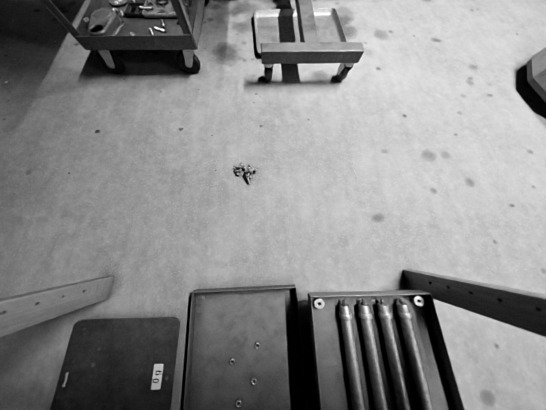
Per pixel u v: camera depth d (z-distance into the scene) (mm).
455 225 602
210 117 743
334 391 397
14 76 812
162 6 755
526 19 972
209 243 578
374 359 396
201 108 759
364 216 610
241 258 564
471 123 741
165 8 751
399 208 620
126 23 722
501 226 602
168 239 582
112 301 523
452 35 925
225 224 599
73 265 554
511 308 310
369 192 639
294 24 941
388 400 393
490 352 489
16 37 899
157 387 442
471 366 479
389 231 594
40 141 700
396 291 457
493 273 554
